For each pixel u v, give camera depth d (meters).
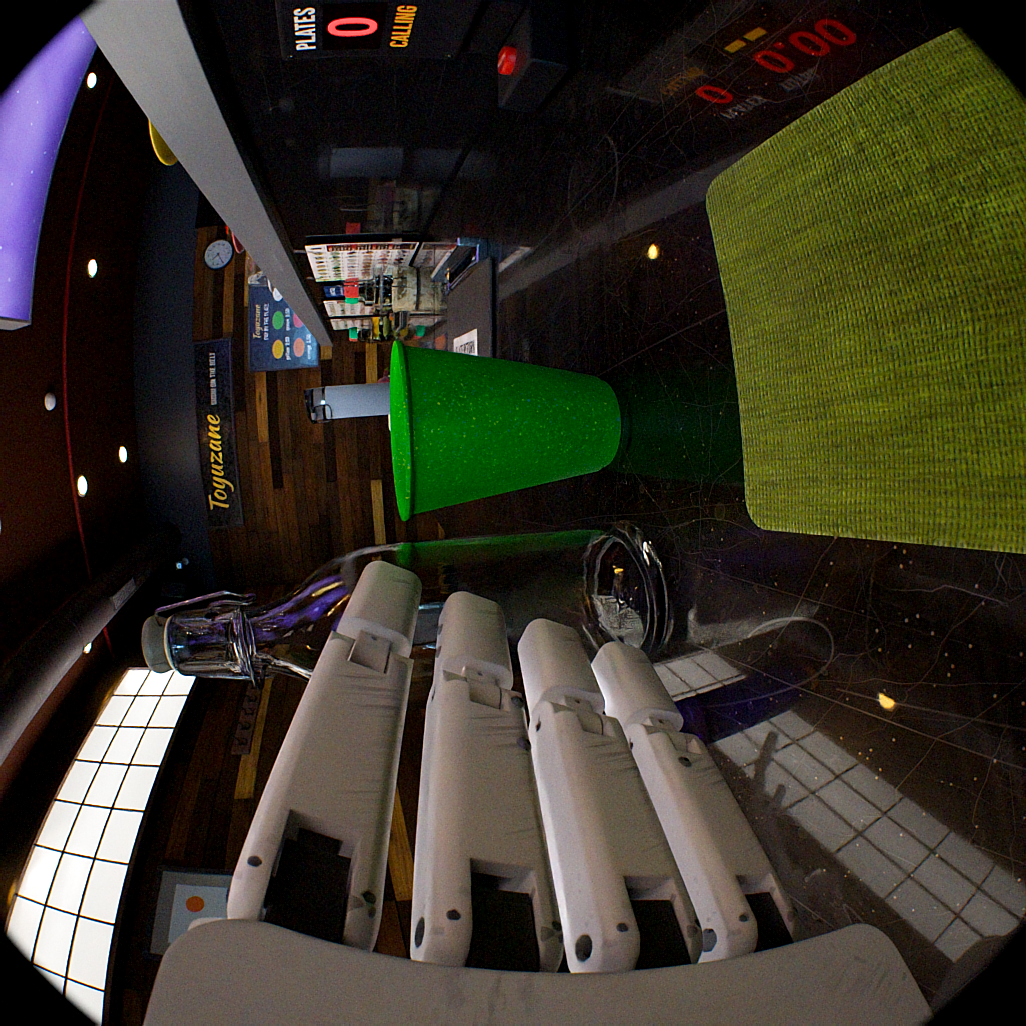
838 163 0.092
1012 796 0.056
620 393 0.237
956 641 0.083
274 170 0.471
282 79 0.282
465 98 0.366
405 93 0.347
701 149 0.148
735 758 0.166
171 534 3.774
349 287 0.967
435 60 0.295
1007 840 0.053
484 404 0.207
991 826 0.059
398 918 1.335
